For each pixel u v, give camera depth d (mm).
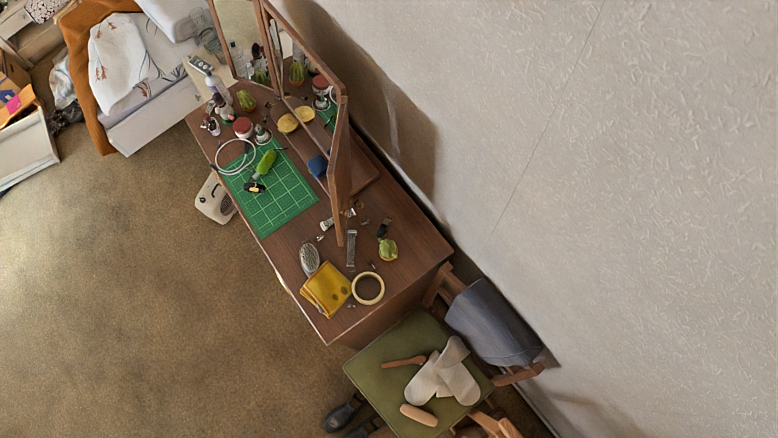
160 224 2344
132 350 2065
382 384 1550
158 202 2400
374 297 1289
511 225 905
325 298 1271
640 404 830
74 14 2441
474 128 790
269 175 1464
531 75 554
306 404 1940
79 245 2316
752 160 329
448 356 1556
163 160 2509
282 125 1485
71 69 2266
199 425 1908
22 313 2156
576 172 594
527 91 584
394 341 1614
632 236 558
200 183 2433
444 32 675
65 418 1913
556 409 1525
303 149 1469
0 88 2482
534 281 975
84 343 2082
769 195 328
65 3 2404
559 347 1087
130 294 2188
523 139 667
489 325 1234
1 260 2297
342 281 1293
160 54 2138
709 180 388
